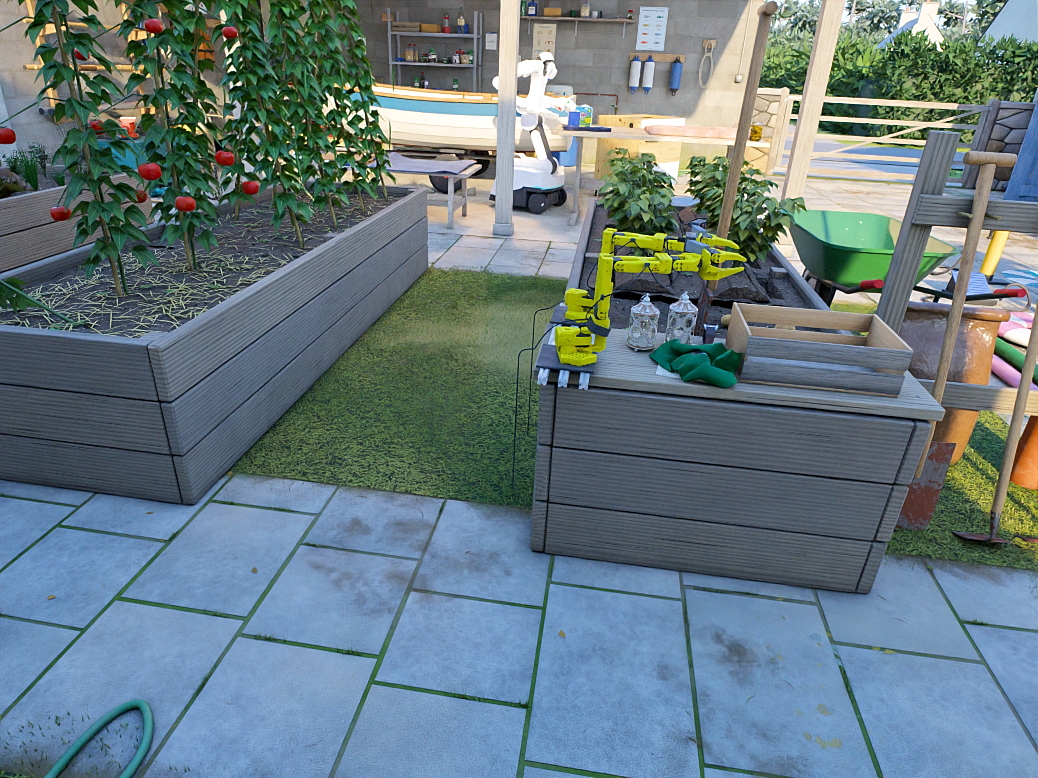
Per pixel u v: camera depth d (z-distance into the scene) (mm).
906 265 1849
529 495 2033
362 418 2429
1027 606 1674
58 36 1817
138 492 1921
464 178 5565
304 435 2303
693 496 1637
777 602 1657
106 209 1991
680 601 1654
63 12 1823
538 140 5853
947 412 2179
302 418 2411
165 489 1899
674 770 1244
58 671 1385
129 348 1702
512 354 3022
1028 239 5868
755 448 1553
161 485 1895
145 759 1220
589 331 1534
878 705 1391
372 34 8983
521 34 8708
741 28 8295
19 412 1857
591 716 1343
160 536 1790
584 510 1705
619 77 8754
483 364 2910
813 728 1336
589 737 1301
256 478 2056
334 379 2715
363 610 1580
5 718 1281
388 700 1359
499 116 4771
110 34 6321
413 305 3580
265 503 1943
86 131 1906
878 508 1572
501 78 4657
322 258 2613
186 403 1824
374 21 8908
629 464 1624
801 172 4625
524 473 2142
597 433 1600
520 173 5861
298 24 2805
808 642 1542
